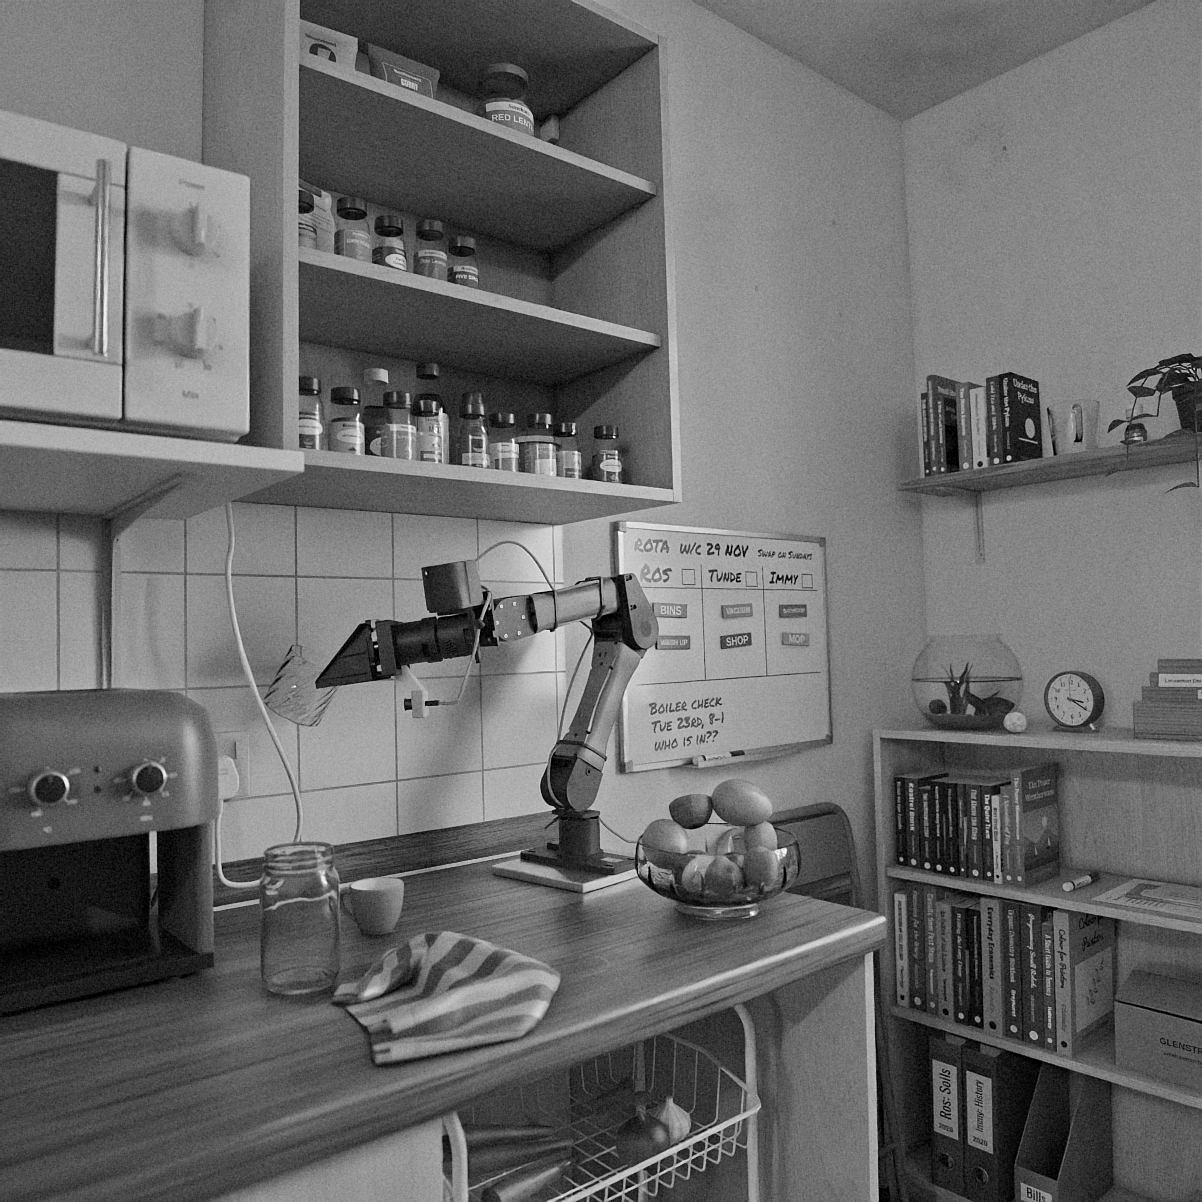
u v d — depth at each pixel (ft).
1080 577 6.738
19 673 3.621
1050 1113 6.375
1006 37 6.736
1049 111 6.909
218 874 3.914
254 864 4.143
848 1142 3.778
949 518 7.542
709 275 6.263
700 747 5.932
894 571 7.440
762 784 6.332
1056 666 6.867
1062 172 6.838
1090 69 6.672
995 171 7.242
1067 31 6.664
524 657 5.137
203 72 4.188
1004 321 7.190
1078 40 6.735
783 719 6.448
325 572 4.443
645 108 4.746
